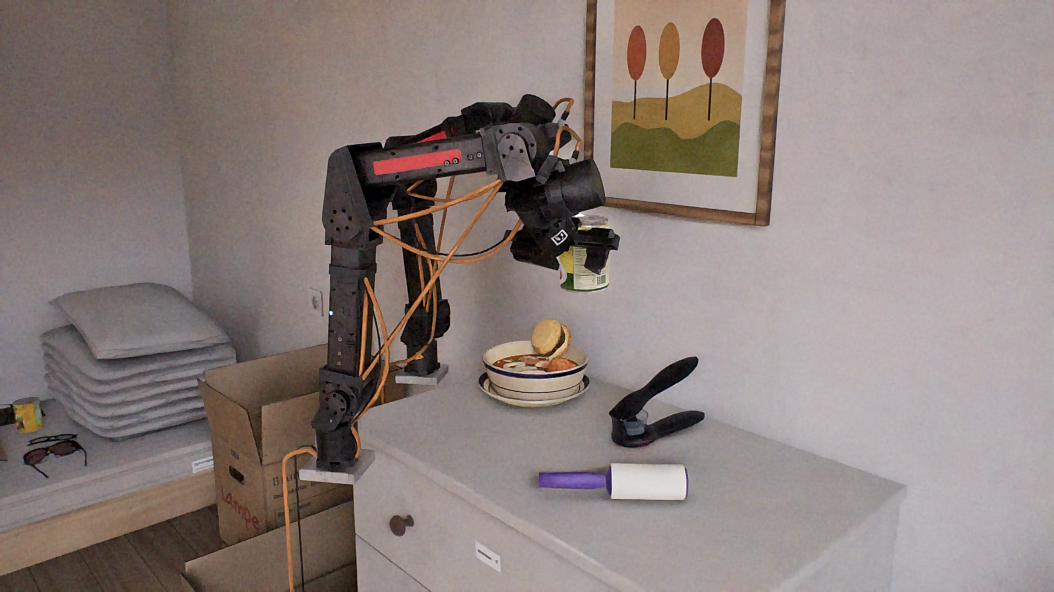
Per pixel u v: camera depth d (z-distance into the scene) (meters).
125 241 3.060
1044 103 0.940
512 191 0.988
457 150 0.977
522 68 1.602
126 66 2.962
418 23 1.842
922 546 1.128
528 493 1.081
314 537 1.906
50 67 2.795
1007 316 1.003
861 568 1.061
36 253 2.859
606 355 1.542
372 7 1.975
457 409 1.383
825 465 1.174
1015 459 1.020
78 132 2.888
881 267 1.114
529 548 1.028
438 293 1.496
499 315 1.774
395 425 1.311
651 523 1.005
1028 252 0.975
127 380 2.419
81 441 2.529
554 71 1.536
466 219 1.813
